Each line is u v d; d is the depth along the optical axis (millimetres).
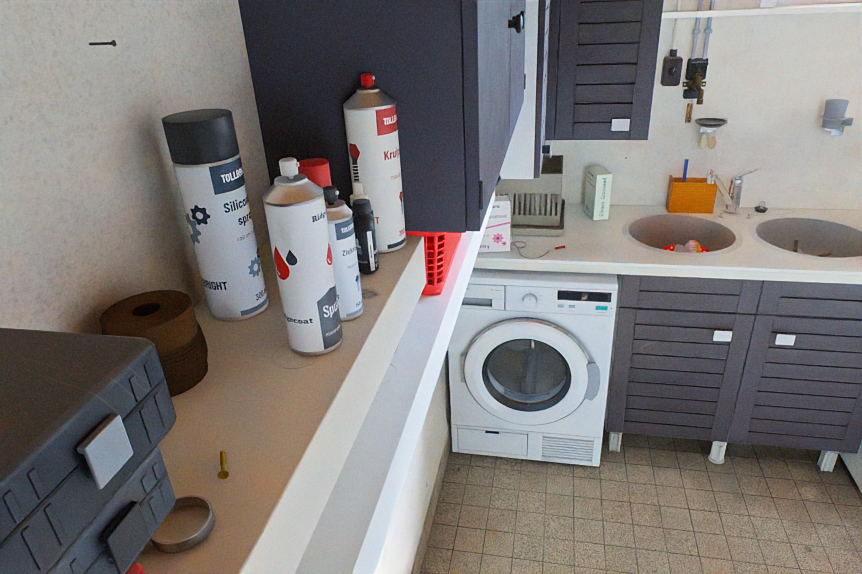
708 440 2551
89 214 530
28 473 243
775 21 2148
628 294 2118
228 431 495
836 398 2148
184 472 455
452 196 816
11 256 456
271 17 754
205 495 433
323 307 569
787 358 2114
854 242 2218
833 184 2357
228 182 596
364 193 753
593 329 2140
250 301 654
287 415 510
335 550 626
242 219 620
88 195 528
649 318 2145
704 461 2447
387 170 754
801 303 2014
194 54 670
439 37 727
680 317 2121
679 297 2087
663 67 2250
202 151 572
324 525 655
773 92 2251
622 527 2176
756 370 2157
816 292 1987
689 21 2199
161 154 622
